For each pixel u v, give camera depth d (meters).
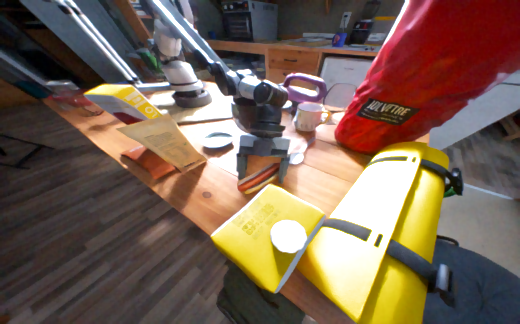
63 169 1.243
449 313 0.263
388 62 0.239
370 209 0.178
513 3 0.141
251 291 0.415
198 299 0.660
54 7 2.149
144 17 1.198
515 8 0.143
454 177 0.204
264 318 0.377
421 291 0.127
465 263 0.316
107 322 0.607
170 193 0.303
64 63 2.644
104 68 2.846
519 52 0.167
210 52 0.261
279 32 1.638
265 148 0.234
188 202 0.288
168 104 0.608
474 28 0.162
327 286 0.125
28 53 2.348
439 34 0.179
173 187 0.314
